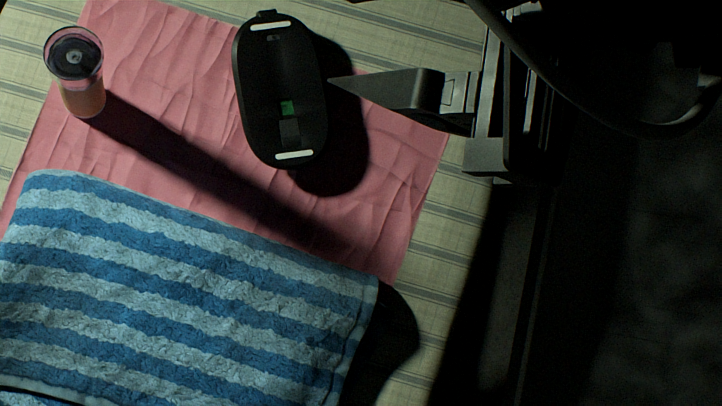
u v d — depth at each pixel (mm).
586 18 474
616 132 911
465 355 1692
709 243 903
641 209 905
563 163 520
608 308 898
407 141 829
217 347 783
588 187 906
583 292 899
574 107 525
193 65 833
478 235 828
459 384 1688
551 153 512
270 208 824
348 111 830
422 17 838
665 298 899
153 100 830
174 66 833
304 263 799
